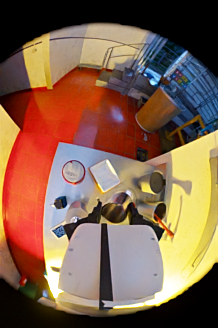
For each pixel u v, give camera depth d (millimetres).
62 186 382
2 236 584
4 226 730
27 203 1007
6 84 655
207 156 180
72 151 417
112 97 1655
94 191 408
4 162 854
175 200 313
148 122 1432
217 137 121
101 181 399
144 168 483
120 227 99
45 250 294
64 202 325
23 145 1118
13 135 925
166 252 224
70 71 1570
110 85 1600
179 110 861
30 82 1010
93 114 1461
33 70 704
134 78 1221
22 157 1091
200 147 215
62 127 1305
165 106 947
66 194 380
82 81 1610
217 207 98
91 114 1452
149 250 56
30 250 819
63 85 1476
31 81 992
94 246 68
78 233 87
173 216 293
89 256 56
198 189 208
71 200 380
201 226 138
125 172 454
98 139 1393
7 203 897
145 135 1624
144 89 1452
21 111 1170
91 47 956
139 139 1569
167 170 400
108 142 1420
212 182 143
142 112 1417
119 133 1494
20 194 999
